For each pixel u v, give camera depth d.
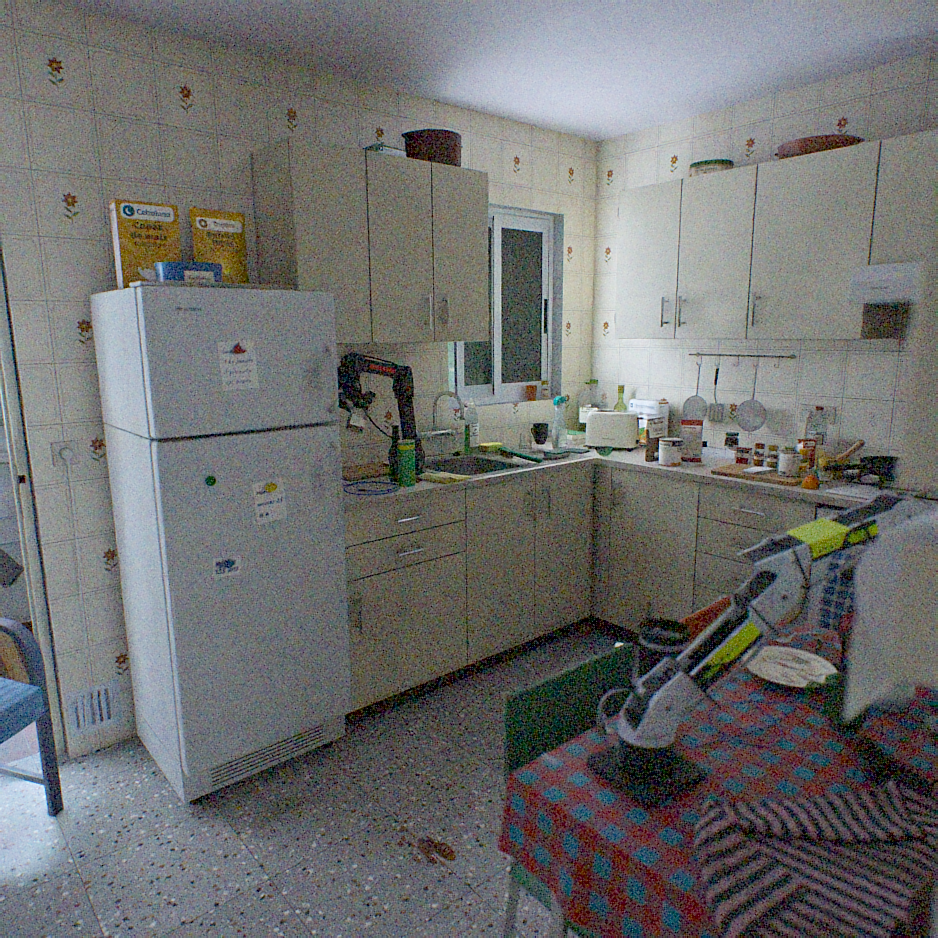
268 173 2.531
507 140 3.411
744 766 1.212
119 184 2.357
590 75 2.825
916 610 0.453
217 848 2.072
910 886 0.944
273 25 2.343
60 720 2.523
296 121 2.720
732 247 2.961
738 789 1.152
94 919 1.824
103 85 2.287
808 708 1.396
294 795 2.306
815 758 1.233
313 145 2.436
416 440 2.907
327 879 1.951
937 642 0.447
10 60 2.122
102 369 2.278
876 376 2.904
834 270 2.665
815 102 2.945
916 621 0.454
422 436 3.234
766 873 0.964
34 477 2.317
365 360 2.734
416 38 2.456
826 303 2.702
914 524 0.471
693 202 3.070
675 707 1.147
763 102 3.108
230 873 1.975
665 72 2.799
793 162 2.728
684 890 0.945
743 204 2.901
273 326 2.110
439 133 2.835
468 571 2.903
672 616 3.119
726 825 1.032
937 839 1.021
